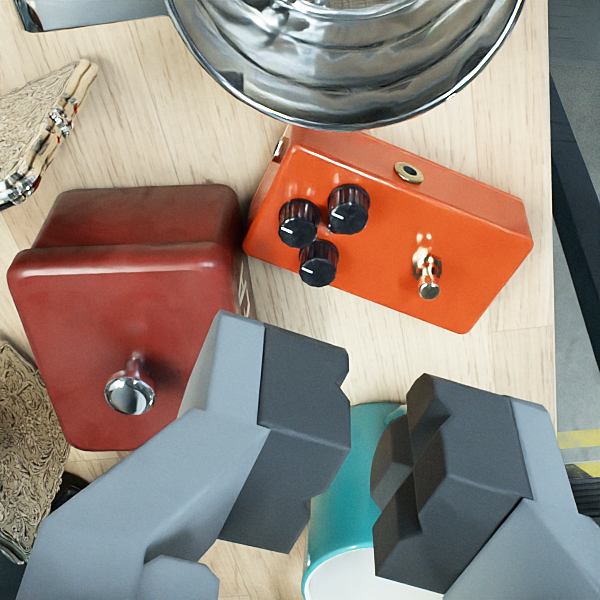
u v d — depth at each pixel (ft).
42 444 1.496
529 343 1.464
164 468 0.237
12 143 1.023
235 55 0.923
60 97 1.076
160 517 0.222
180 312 1.177
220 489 0.253
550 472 0.297
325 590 1.485
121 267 1.138
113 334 1.210
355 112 0.913
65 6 0.851
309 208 1.173
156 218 1.230
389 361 1.508
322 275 1.204
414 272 1.238
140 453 0.238
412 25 1.041
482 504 0.287
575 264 2.336
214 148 1.266
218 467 0.244
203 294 1.156
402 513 0.307
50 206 1.347
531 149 1.238
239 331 0.296
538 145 1.233
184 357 1.229
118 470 0.230
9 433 1.436
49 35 1.173
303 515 0.292
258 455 0.275
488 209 1.218
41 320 1.201
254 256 1.249
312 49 1.033
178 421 0.254
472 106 1.202
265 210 1.199
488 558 0.296
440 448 0.290
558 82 4.215
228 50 0.918
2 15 1.159
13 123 1.087
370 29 1.080
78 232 1.220
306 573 1.379
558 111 2.920
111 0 0.844
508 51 1.150
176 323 1.190
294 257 1.246
